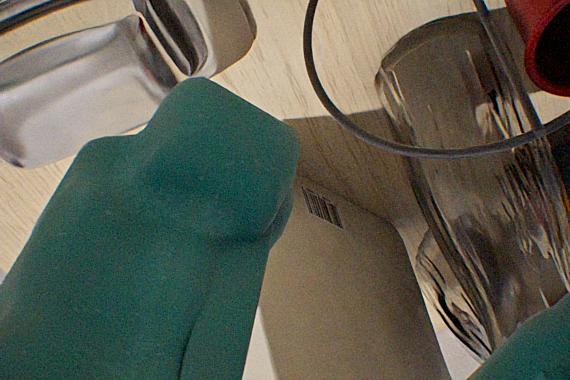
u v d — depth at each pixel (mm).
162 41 577
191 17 601
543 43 609
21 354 93
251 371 590
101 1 560
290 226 679
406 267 775
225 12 597
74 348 97
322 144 712
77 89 566
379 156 735
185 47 605
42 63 558
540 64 590
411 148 486
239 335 107
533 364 135
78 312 101
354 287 698
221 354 104
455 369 923
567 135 743
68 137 591
